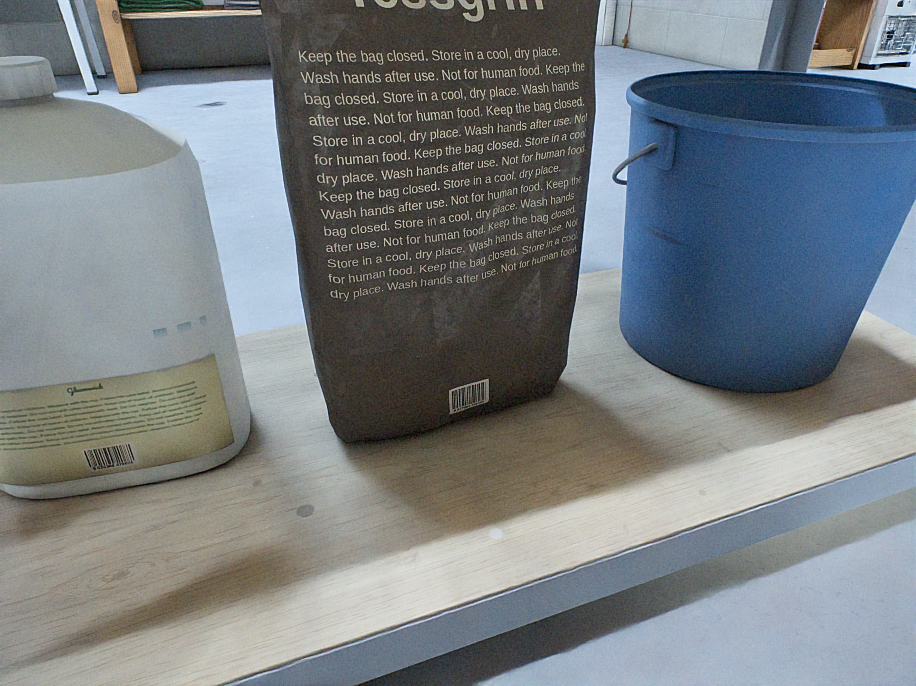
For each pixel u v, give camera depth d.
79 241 0.386
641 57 3.194
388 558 0.428
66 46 2.755
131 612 0.394
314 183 0.406
